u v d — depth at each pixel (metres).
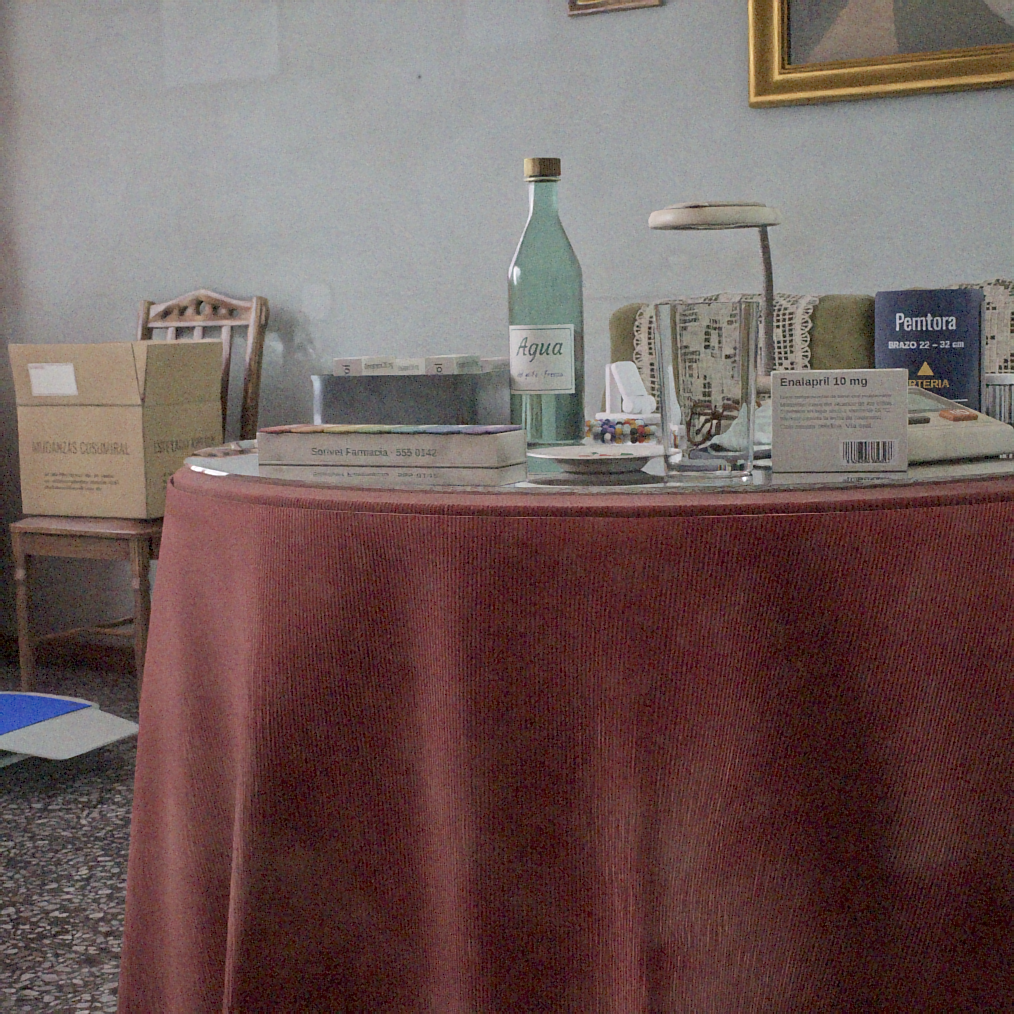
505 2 3.699
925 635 1.209
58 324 4.426
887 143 3.322
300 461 1.460
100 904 2.648
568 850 1.233
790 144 3.417
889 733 1.211
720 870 1.226
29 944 2.483
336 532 1.278
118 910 2.619
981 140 3.233
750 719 1.221
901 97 3.299
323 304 4.012
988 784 1.229
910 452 1.313
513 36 3.697
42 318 4.452
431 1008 1.310
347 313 3.981
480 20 3.733
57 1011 2.236
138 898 1.634
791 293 3.149
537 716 1.224
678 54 3.515
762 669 1.216
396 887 1.313
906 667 1.206
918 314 1.586
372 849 1.315
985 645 1.220
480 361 1.722
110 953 2.439
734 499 1.217
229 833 1.493
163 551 1.573
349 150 3.933
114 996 2.281
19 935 2.521
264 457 1.474
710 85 3.488
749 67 3.400
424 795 1.283
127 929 1.648
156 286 4.254
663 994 1.185
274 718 1.314
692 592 1.190
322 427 1.468
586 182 3.646
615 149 3.606
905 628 1.204
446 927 1.276
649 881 1.186
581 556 1.199
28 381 3.837
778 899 1.252
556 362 1.621
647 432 1.727
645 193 3.582
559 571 1.205
